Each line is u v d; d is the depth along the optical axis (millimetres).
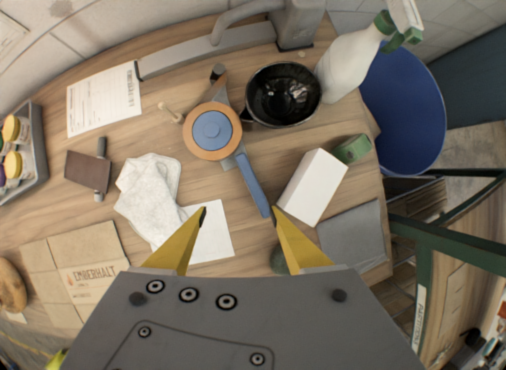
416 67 690
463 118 872
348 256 436
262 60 413
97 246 392
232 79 410
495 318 754
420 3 415
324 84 363
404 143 907
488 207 373
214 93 391
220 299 68
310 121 425
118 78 389
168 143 405
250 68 412
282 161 423
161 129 403
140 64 373
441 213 843
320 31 421
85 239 389
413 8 151
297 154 425
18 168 299
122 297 63
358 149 366
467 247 254
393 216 513
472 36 562
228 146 361
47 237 379
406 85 809
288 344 51
